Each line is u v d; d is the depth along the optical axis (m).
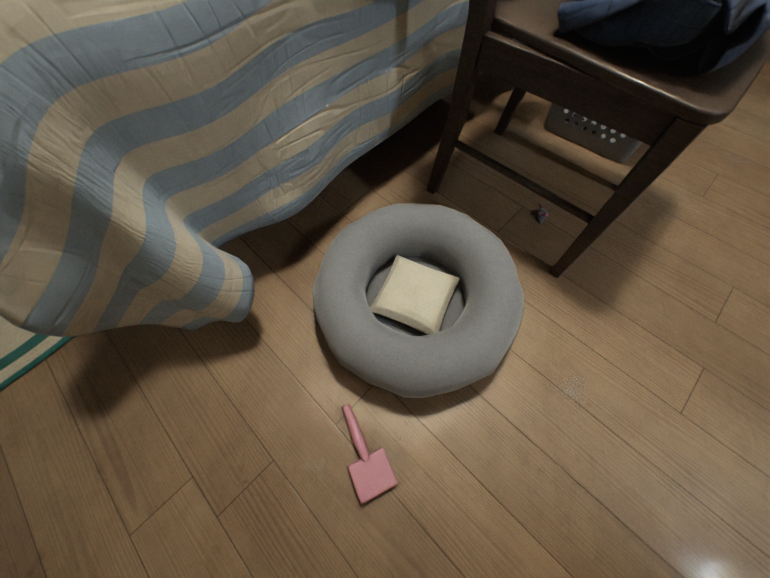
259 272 0.836
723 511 0.567
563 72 0.515
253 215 0.669
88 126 0.391
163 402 0.683
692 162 0.988
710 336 0.721
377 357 0.581
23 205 0.387
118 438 0.651
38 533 0.578
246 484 0.606
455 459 0.617
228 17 0.427
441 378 0.573
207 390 0.693
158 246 0.482
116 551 0.562
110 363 0.728
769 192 0.921
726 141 1.030
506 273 0.657
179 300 0.571
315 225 0.907
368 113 0.733
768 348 0.704
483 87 1.210
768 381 0.671
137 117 0.423
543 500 0.582
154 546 0.564
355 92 0.672
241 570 0.545
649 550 0.544
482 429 0.641
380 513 0.579
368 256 0.720
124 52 0.374
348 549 0.555
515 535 0.558
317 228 0.902
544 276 0.807
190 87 0.441
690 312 0.750
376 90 0.707
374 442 0.635
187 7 0.393
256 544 0.562
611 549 0.546
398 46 0.678
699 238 0.850
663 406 0.653
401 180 0.984
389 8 0.605
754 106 1.112
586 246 0.679
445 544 0.555
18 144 0.348
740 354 0.699
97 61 0.364
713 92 0.431
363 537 0.563
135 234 0.458
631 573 0.530
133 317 0.609
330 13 0.527
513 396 0.670
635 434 0.629
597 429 0.635
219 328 0.762
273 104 0.548
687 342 0.715
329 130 0.664
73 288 0.473
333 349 0.626
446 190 0.959
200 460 0.628
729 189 0.931
